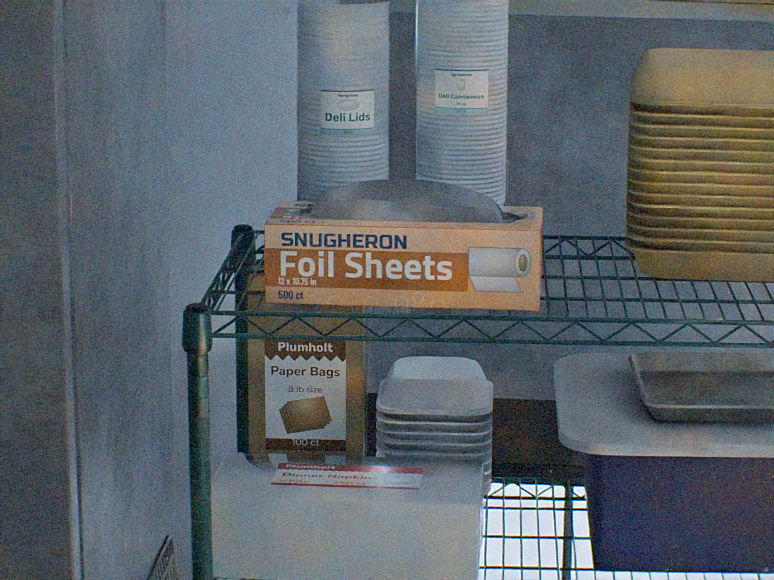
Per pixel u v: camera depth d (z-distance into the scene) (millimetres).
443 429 2656
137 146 3002
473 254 2361
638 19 3332
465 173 2576
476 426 2656
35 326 2521
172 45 3339
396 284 2377
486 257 2360
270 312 2359
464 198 2414
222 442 3494
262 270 2573
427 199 2419
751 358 2687
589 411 2526
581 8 3339
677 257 2506
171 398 3366
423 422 2646
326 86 2543
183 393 3477
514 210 2456
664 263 2513
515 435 3525
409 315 2351
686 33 3328
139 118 3013
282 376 2688
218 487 2476
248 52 3336
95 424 2717
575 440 2416
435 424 2651
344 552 2453
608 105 3370
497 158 2597
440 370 2695
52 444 2556
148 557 3155
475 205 2414
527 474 3535
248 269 2789
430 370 2694
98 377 2734
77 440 2612
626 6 3329
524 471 3534
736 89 2454
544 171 3409
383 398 2669
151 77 3110
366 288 2381
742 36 3318
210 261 3421
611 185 3401
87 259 2646
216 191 3392
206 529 2417
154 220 3167
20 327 2522
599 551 2481
